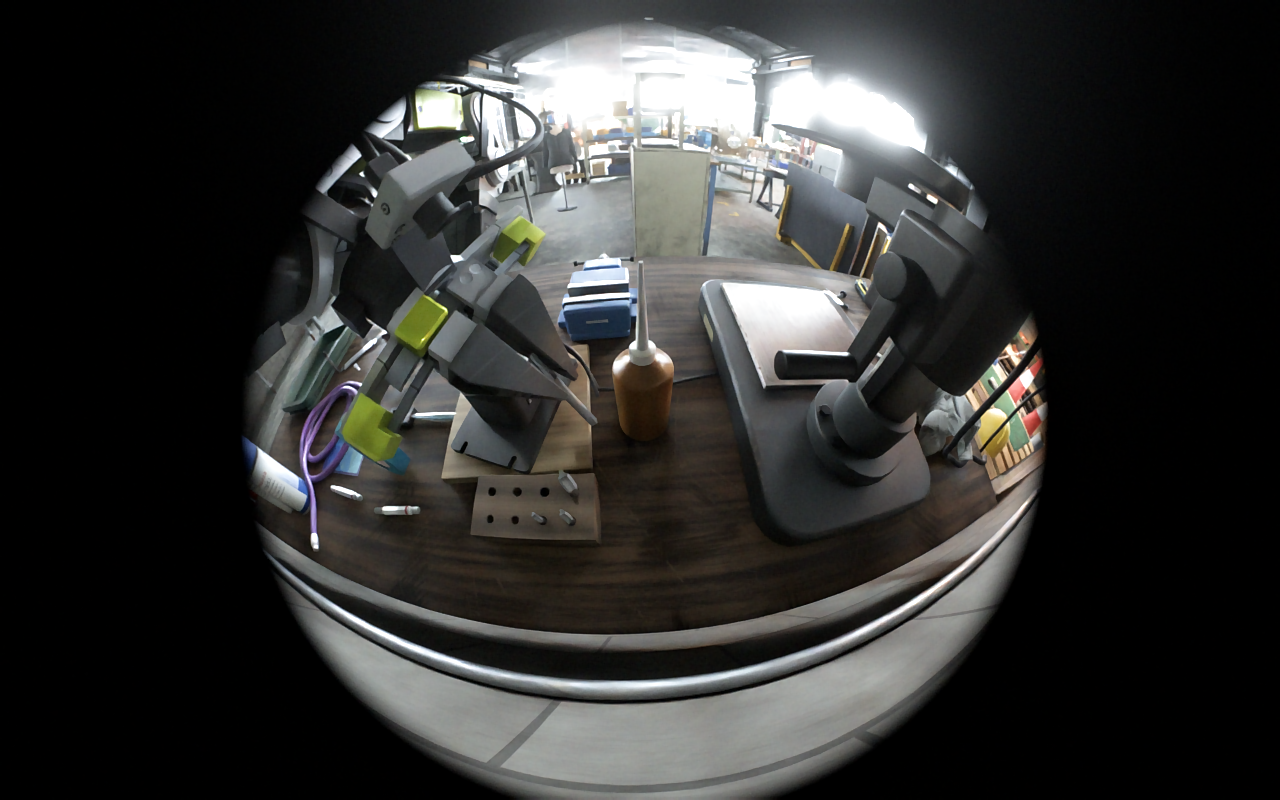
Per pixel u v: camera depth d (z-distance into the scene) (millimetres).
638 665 318
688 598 267
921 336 125
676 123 3336
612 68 6334
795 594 260
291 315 55
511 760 72
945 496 298
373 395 100
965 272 76
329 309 2539
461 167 63
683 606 263
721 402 401
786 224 2438
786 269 625
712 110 8460
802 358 186
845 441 274
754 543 296
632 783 65
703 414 390
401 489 326
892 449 268
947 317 103
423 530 297
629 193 3463
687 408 396
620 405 323
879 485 271
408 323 94
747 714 135
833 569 270
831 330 405
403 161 61
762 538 299
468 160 64
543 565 286
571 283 461
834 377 194
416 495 323
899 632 177
